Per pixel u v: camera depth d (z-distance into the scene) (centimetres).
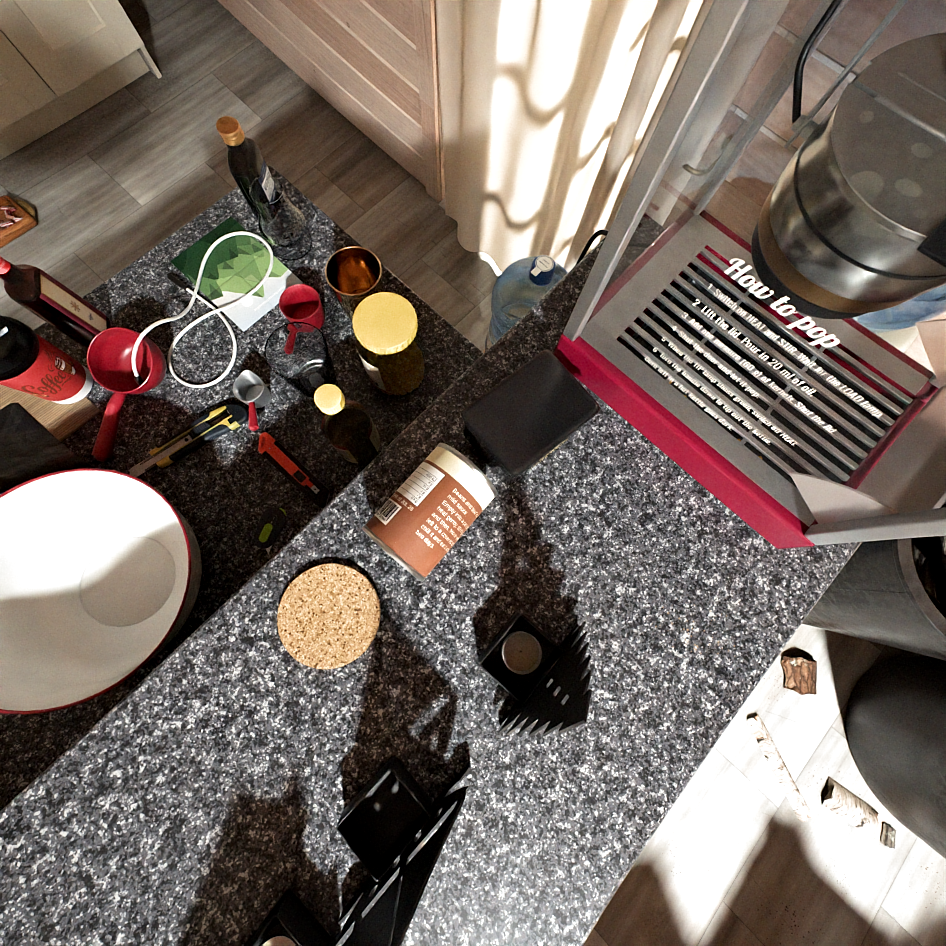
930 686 128.3
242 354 72.7
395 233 184.9
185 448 67.5
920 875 140.8
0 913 39.6
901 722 129.7
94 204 182.1
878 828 142.8
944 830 119.6
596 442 50.7
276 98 197.5
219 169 188.4
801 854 140.2
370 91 172.3
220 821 41.2
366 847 40.0
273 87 198.7
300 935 37.5
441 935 39.9
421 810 41.7
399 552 39.7
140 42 184.4
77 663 58.9
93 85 188.4
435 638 45.3
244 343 73.2
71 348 71.8
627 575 47.4
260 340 73.4
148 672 61.7
